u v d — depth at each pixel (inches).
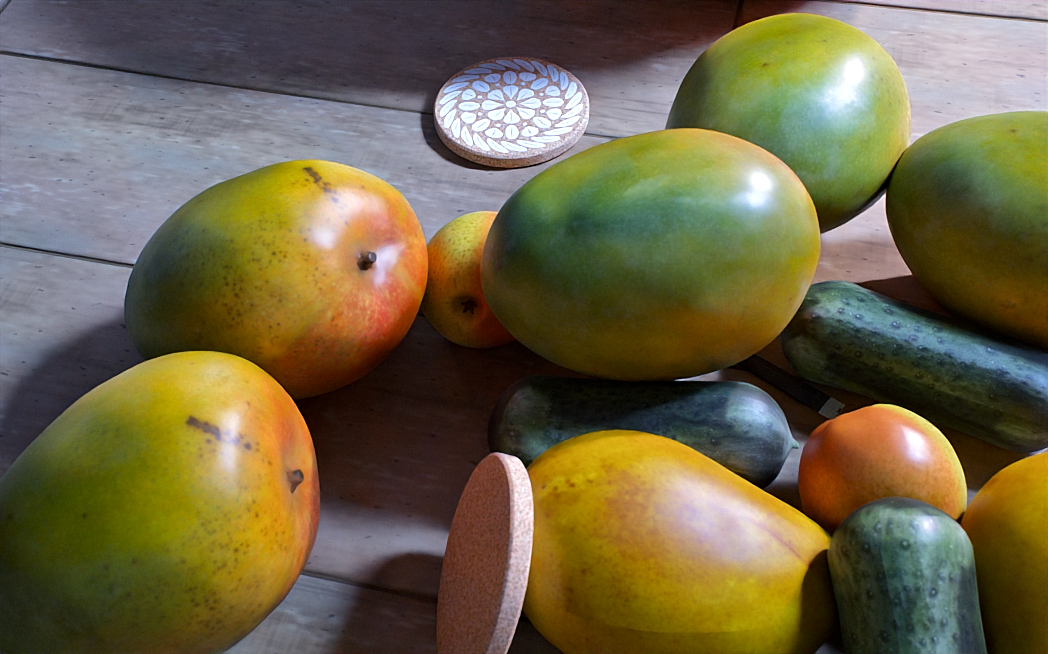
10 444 26.04
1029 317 24.06
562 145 30.92
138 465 19.87
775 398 26.01
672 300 21.64
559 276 21.79
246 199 23.32
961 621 19.58
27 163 31.72
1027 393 23.42
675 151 22.14
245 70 33.85
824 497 22.10
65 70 34.12
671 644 19.95
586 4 35.18
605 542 20.14
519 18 34.88
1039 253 23.49
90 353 27.55
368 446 25.62
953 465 21.96
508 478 20.69
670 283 21.52
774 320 22.60
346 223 23.49
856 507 21.70
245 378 21.54
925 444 21.82
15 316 28.35
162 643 20.09
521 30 34.53
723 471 21.56
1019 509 20.62
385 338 24.15
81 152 31.92
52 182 31.23
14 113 33.01
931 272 25.06
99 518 19.65
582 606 20.12
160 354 23.95
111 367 27.27
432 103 32.66
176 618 19.89
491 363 26.91
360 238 23.70
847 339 24.51
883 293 27.76
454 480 24.99
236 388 21.16
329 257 23.05
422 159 31.26
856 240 28.84
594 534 20.20
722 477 21.33
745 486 21.44
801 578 20.62
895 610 19.52
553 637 20.85
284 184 23.52
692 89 26.60
